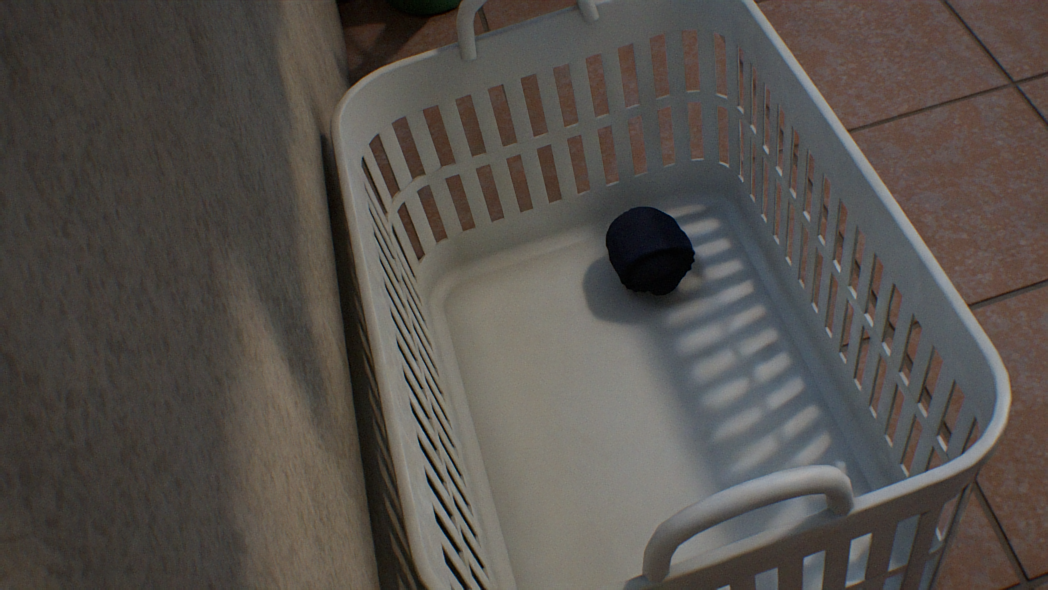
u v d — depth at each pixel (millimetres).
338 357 769
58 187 337
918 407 795
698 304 1046
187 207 484
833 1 1322
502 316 1080
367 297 811
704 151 1105
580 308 1069
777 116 950
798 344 994
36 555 259
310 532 548
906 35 1257
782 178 971
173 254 444
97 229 363
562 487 942
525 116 1049
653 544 606
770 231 1033
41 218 318
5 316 278
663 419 969
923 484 632
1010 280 1002
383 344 783
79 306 331
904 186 1103
